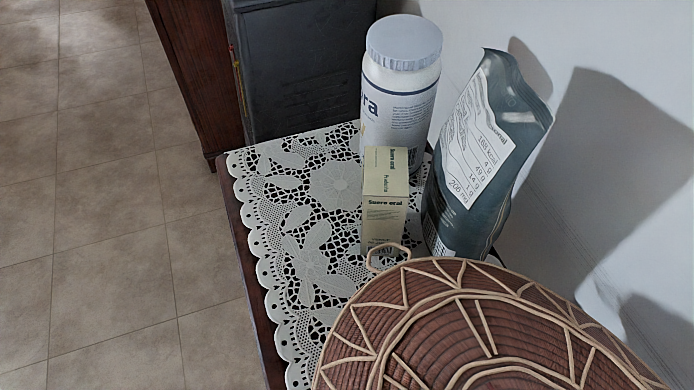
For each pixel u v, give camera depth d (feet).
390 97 1.595
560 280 1.804
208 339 3.792
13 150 5.049
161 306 3.968
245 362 3.679
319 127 2.913
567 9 1.399
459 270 1.290
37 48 6.096
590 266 1.613
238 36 2.304
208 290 4.047
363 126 1.824
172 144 5.079
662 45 1.144
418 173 2.034
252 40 2.327
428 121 1.766
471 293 1.161
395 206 1.508
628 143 1.316
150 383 3.600
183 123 5.269
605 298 1.587
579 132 1.486
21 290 4.080
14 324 3.901
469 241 1.518
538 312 1.124
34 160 4.962
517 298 1.153
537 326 1.103
